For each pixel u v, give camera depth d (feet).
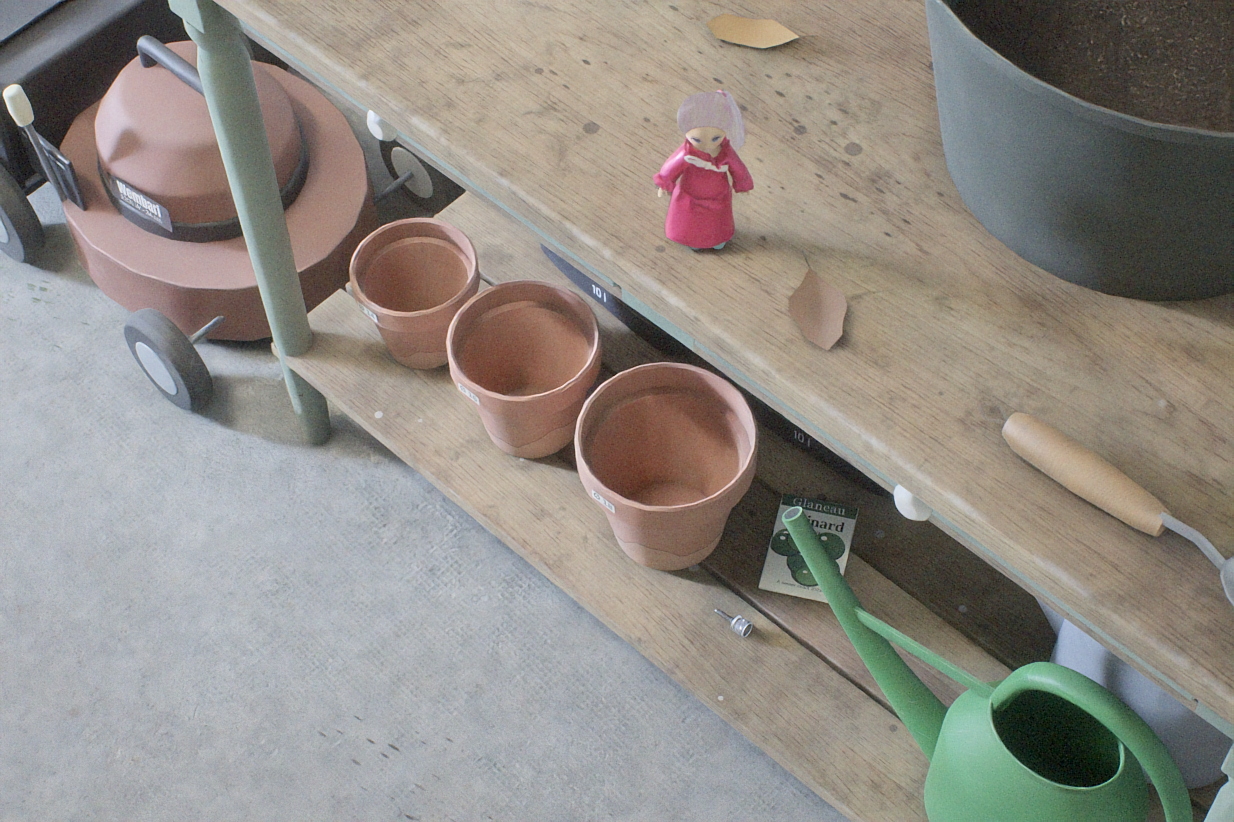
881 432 4.339
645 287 4.624
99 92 8.368
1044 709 5.988
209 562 7.476
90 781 6.936
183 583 7.423
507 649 7.227
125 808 6.872
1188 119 4.497
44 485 7.704
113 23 8.195
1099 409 4.361
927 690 6.039
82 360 8.070
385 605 7.349
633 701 7.089
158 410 7.907
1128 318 4.510
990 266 4.610
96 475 7.726
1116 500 4.119
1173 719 5.844
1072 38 4.660
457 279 7.209
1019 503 4.220
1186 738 5.901
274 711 7.095
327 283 7.924
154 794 6.904
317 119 8.274
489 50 5.079
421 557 7.469
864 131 4.875
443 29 5.131
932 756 6.059
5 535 7.568
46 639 7.288
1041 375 4.420
